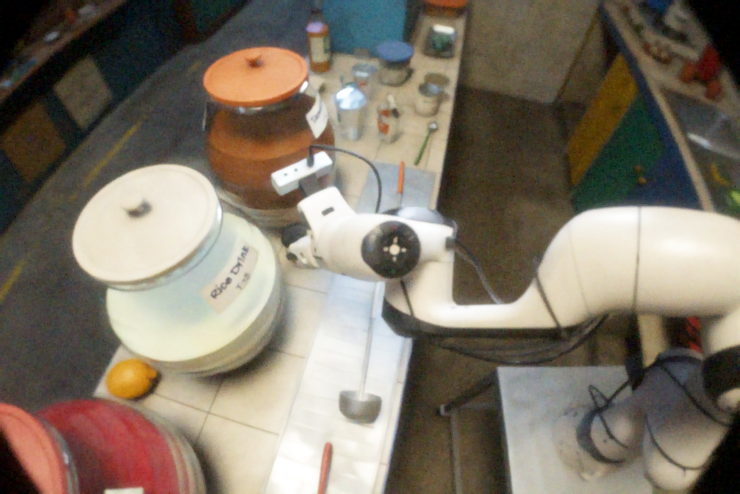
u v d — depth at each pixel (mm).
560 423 803
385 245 391
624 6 1965
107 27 2315
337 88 1227
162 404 642
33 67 1665
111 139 2422
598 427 661
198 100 2686
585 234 330
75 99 2233
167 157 2319
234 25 3442
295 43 3222
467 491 1328
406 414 1492
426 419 1482
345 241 416
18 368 1494
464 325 427
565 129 2576
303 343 721
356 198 944
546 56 2499
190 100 2686
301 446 613
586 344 1682
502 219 2106
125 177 472
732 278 251
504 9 2312
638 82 1550
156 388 657
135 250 400
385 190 960
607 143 1797
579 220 346
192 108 2627
